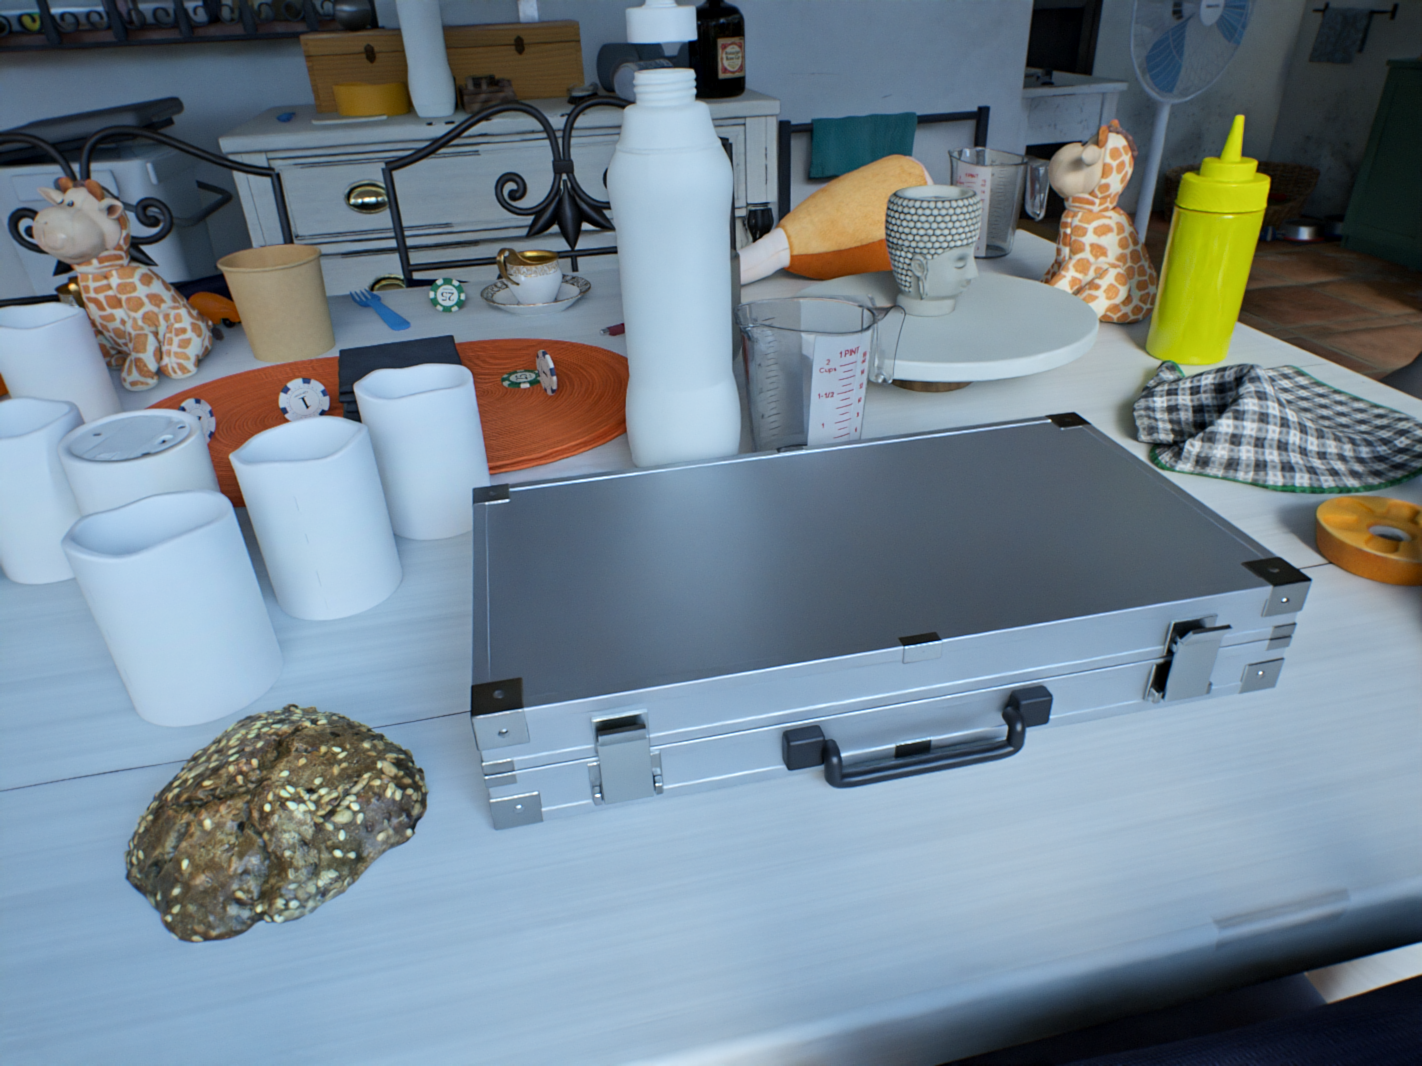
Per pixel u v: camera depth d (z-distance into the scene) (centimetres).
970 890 38.0
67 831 42.6
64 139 174.7
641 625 43.5
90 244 84.8
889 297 86.6
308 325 95.8
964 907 37.3
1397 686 47.5
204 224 204.3
